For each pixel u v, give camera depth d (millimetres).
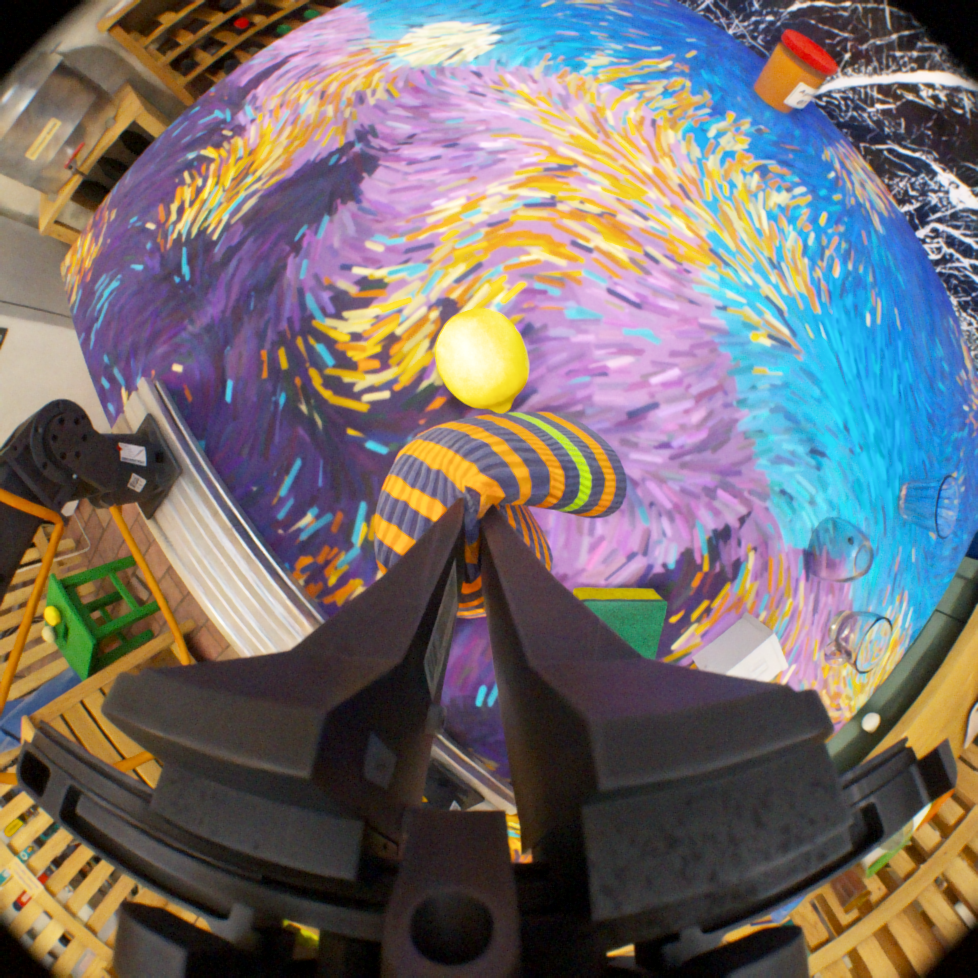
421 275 272
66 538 1134
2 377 423
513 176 258
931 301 243
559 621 56
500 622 69
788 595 297
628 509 291
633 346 275
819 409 275
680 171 250
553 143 251
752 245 257
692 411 280
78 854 346
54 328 516
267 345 281
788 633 302
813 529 289
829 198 239
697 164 247
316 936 584
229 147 250
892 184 207
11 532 109
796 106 194
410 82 241
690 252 262
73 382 701
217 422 291
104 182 586
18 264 369
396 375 283
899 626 300
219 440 293
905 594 295
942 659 313
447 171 258
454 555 80
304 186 260
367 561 302
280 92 239
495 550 75
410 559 71
